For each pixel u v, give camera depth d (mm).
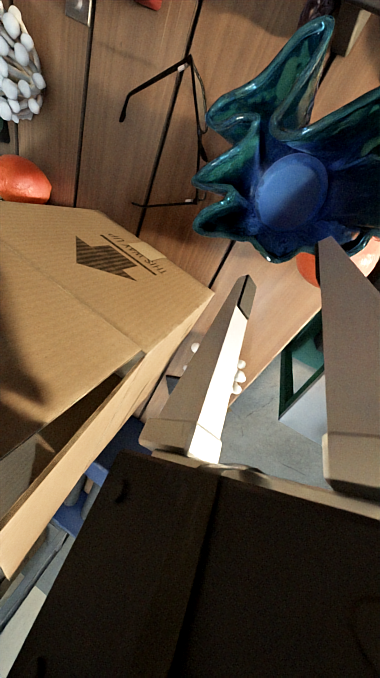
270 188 278
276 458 1571
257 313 364
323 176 243
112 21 275
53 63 321
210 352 106
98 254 275
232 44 243
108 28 279
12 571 251
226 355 104
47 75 331
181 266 380
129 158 337
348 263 86
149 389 486
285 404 651
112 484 67
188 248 361
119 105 311
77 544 60
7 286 166
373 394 51
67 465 143
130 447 563
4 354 125
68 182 395
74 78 319
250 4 226
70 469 170
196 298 322
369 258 213
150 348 199
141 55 278
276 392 1333
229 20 236
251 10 227
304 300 327
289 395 696
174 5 247
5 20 266
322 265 96
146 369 241
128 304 230
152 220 365
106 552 53
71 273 221
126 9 265
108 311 207
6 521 90
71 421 444
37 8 300
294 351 954
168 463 59
